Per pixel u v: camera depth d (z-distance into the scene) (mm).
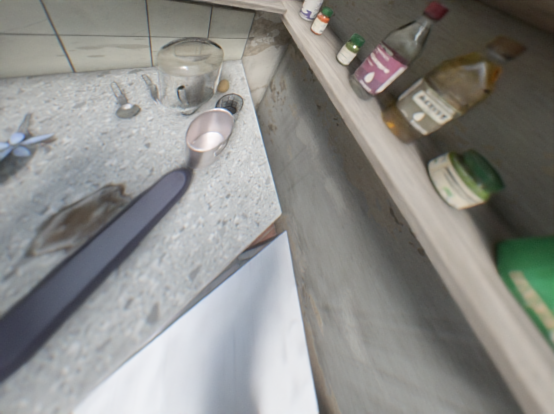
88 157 331
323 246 620
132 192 324
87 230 273
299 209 749
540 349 161
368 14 504
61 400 189
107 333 225
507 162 280
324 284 608
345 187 549
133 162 355
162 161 377
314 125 687
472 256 201
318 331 624
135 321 238
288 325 369
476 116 312
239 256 703
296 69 812
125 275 260
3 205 257
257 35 714
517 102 274
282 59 931
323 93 651
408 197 222
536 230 255
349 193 535
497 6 269
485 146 301
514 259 197
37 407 183
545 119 253
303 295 704
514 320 170
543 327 169
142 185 336
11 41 330
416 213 210
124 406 251
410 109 284
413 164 274
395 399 405
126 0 385
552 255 177
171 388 274
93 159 332
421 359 366
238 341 329
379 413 434
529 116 264
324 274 610
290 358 341
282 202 872
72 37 376
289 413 301
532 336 167
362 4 522
